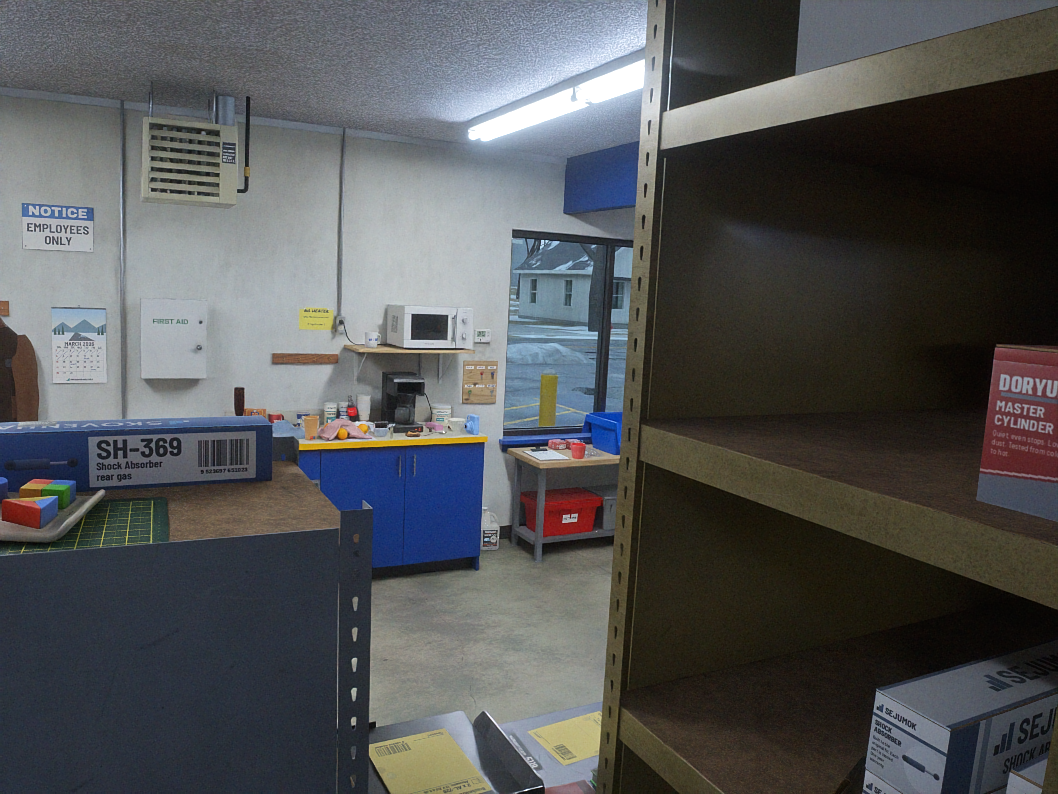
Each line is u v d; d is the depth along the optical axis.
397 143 5.146
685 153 1.019
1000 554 0.589
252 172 4.766
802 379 1.169
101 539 0.872
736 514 1.146
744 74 1.046
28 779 0.789
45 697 0.788
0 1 2.769
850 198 1.166
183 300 4.552
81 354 4.470
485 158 5.438
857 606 1.300
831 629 1.278
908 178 1.217
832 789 0.882
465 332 5.128
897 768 0.748
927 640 1.302
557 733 1.668
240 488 1.130
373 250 5.173
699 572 1.129
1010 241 1.359
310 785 0.933
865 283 1.204
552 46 3.110
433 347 5.058
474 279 5.524
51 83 4.014
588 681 3.777
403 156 5.177
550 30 2.918
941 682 0.788
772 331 1.129
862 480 0.735
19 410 4.275
